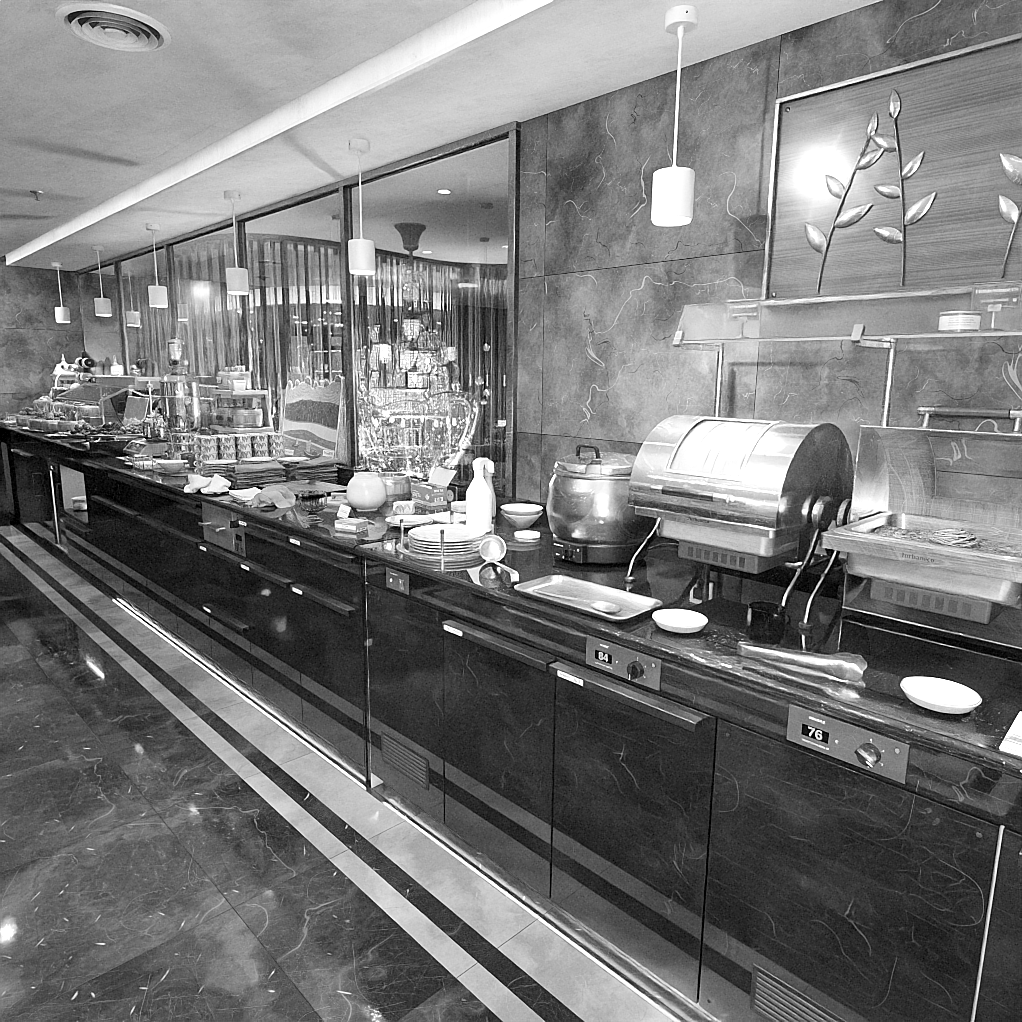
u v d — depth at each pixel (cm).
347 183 359.8
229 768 267.8
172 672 352.2
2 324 681.6
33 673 349.2
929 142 179.0
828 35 194.6
